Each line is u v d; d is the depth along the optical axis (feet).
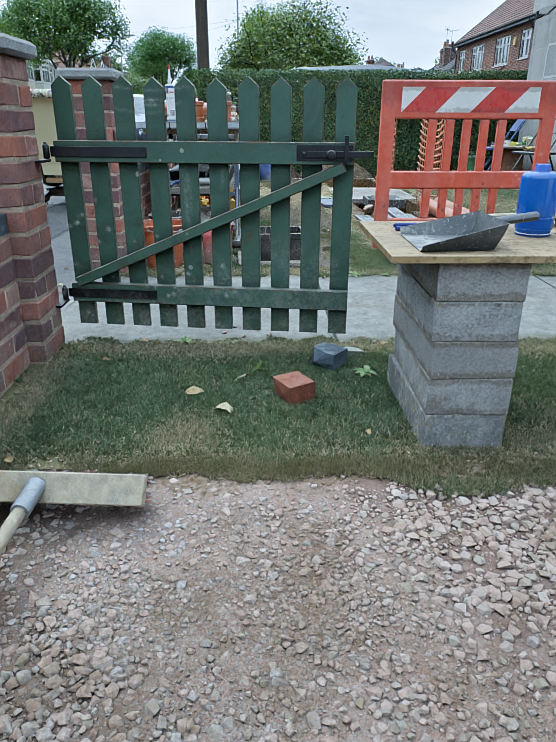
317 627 3.406
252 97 6.504
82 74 9.588
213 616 3.479
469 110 11.151
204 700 2.957
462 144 11.397
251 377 6.602
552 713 2.919
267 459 5.006
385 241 4.988
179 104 6.619
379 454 5.075
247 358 7.087
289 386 5.913
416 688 3.024
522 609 3.531
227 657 3.205
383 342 7.553
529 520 4.337
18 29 95.077
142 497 4.047
